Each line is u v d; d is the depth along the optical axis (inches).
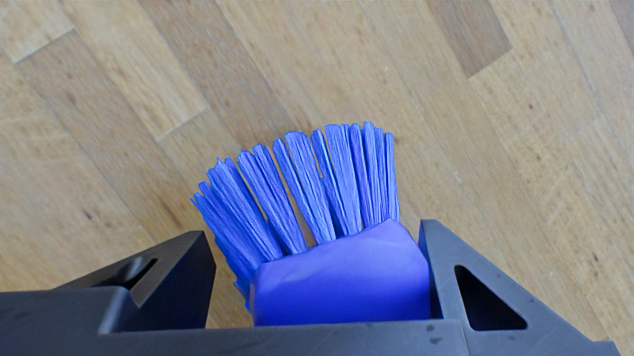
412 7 6.46
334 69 6.38
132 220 6.16
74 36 5.75
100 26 5.79
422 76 6.62
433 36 6.57
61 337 2.91
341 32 6.33
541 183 7.19
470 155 6.92
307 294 3.81
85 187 6.01
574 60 7.01
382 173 4.50
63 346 2.87
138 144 6.05
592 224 7.45
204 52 6.05
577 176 7.29
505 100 6.90
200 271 4.78
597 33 7.02
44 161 5.88
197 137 6.17
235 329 2.87
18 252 5.97
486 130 6.91
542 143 7.10
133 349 2.82
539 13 6.81
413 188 6.82
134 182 6.11
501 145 6.98
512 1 6.71
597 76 7.12
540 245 7.33
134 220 6.17
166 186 6.18
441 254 4.48
